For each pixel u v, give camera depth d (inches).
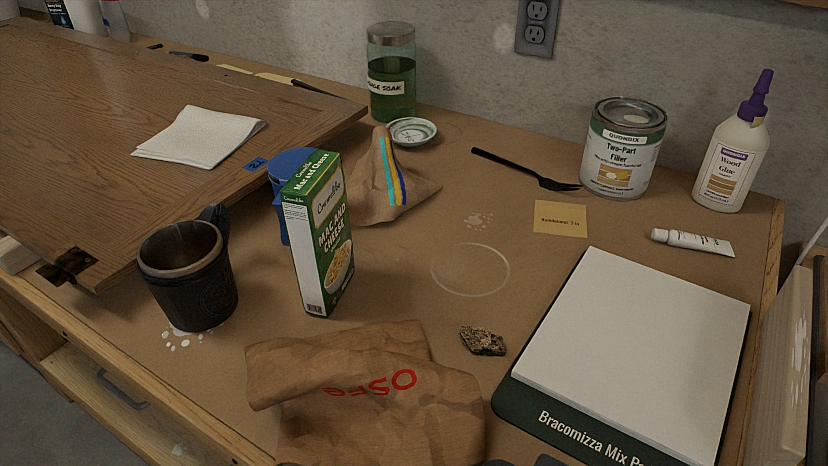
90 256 24.75
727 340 22.40
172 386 21.70
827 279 28.02
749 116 26.98
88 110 38.08
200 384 21.76
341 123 35.21
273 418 20.50
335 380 18.82
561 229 29.37
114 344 23.46
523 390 21.16
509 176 33.77
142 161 32.09
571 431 19.69
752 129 27.27
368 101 42.82
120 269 24.14
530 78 36.27
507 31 35.22
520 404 20.66
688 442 18.77
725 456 18.86
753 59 28.29
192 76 42.55
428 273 26.84
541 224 29.74
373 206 30.06
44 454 56.07
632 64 32.05
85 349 24.37
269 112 37.00
